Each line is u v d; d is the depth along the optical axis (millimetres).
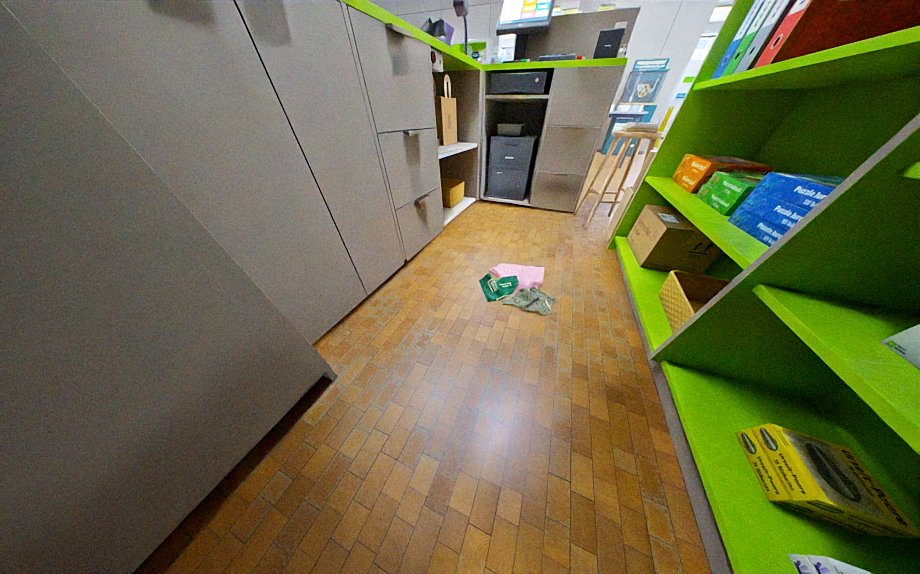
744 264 469
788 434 438
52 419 258
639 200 1183
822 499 363
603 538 445
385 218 968
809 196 456
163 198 293
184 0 372
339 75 637
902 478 422
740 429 517
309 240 675
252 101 480
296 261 654
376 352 781
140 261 288
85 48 309
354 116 712
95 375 278
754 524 396
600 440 579
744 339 533
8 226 212
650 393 679
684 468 524
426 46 941
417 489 498
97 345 274
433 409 633
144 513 351
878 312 385
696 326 557
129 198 269
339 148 692
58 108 220
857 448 482
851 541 382
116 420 302
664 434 592
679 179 971
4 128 201
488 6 4377
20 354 232
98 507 306
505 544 437
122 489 323
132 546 348
